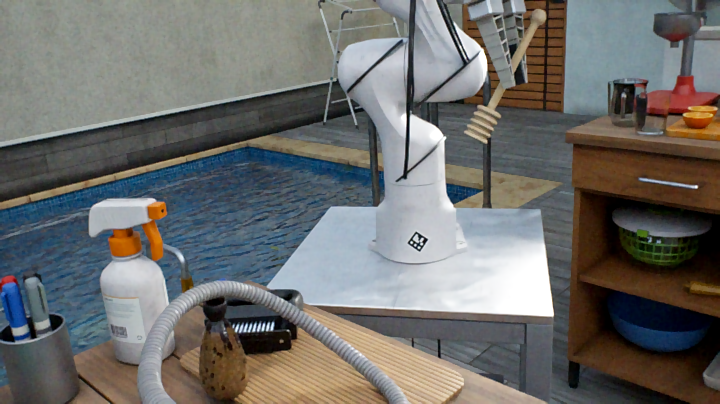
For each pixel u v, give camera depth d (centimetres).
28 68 412.8
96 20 438.9
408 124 101.4
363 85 109.4
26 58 411.0
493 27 47.5
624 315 198.6
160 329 55.5
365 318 102.0
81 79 438.3
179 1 480.9
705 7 443.0
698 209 151.1
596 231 182.8
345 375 70.6
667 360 180.8
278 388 69.1
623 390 188.4
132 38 459.4
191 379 72.6
